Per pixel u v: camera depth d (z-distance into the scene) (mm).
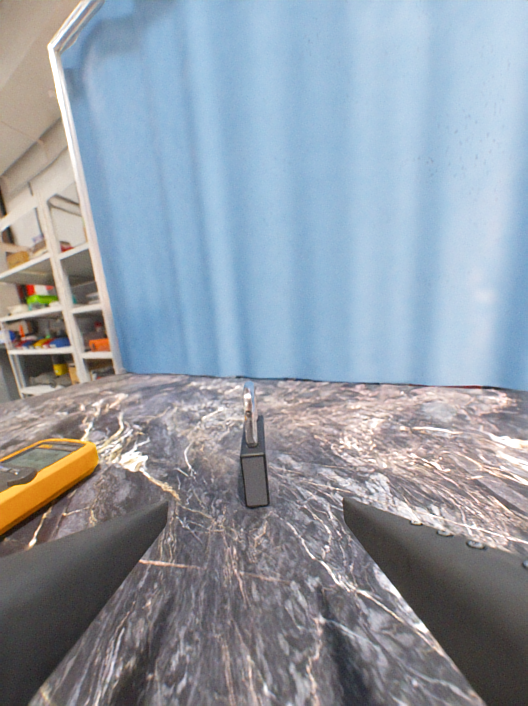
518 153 335
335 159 428
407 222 403
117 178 670
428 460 226
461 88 340
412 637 107
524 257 348
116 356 810
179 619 121
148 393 545
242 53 463
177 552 156
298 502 189
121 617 124
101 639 115
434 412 323
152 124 592
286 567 141
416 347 433
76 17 588
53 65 659
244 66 466
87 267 1817
